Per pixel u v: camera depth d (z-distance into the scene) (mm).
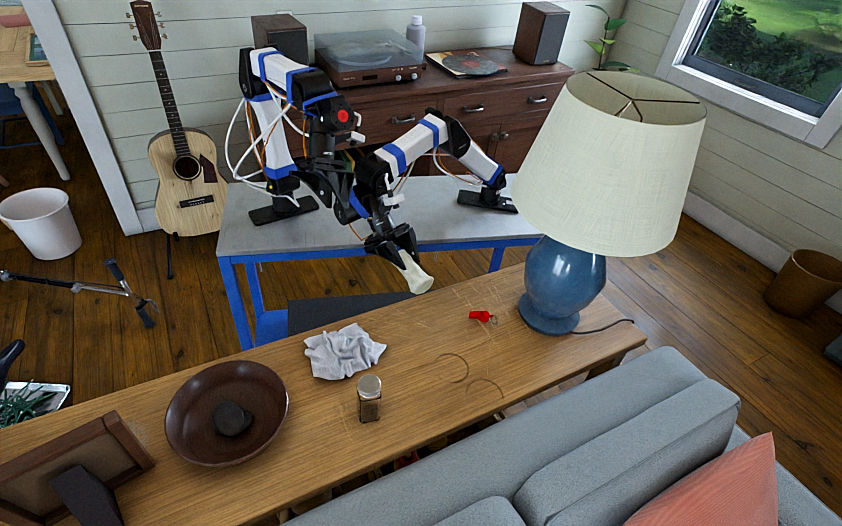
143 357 1923
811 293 2263
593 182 797
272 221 1347
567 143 810
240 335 1467
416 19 2351
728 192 2797
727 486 866
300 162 1003
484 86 2382
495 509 787
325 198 1078
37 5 1757
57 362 1875
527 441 926
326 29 2303
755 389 2041
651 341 2203
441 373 1041
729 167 2755
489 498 807
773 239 2646
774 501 915
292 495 823
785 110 2441
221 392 939
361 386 877
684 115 873
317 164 950
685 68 2839
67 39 1857
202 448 856
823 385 2088
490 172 1361
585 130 779
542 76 2497
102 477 779
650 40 2983
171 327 2049
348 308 1782
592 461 859
